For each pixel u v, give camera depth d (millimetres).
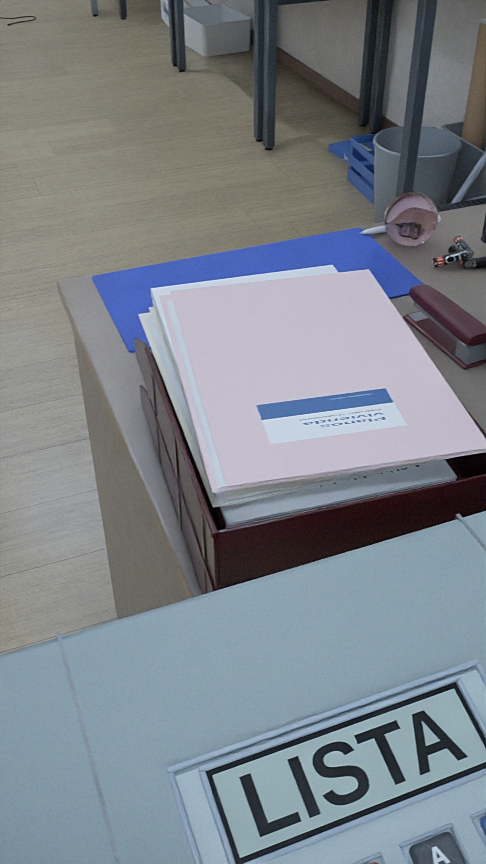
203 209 3139
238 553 654
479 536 548
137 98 4150
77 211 3134
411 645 482
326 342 820
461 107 3183
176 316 864
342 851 405
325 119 3894
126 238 2957
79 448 2066
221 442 703
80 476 1986
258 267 1228
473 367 1030
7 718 448
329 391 758
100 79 4396
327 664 472
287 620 497
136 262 2817
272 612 501
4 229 3020
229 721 445
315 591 514
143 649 481
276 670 470
